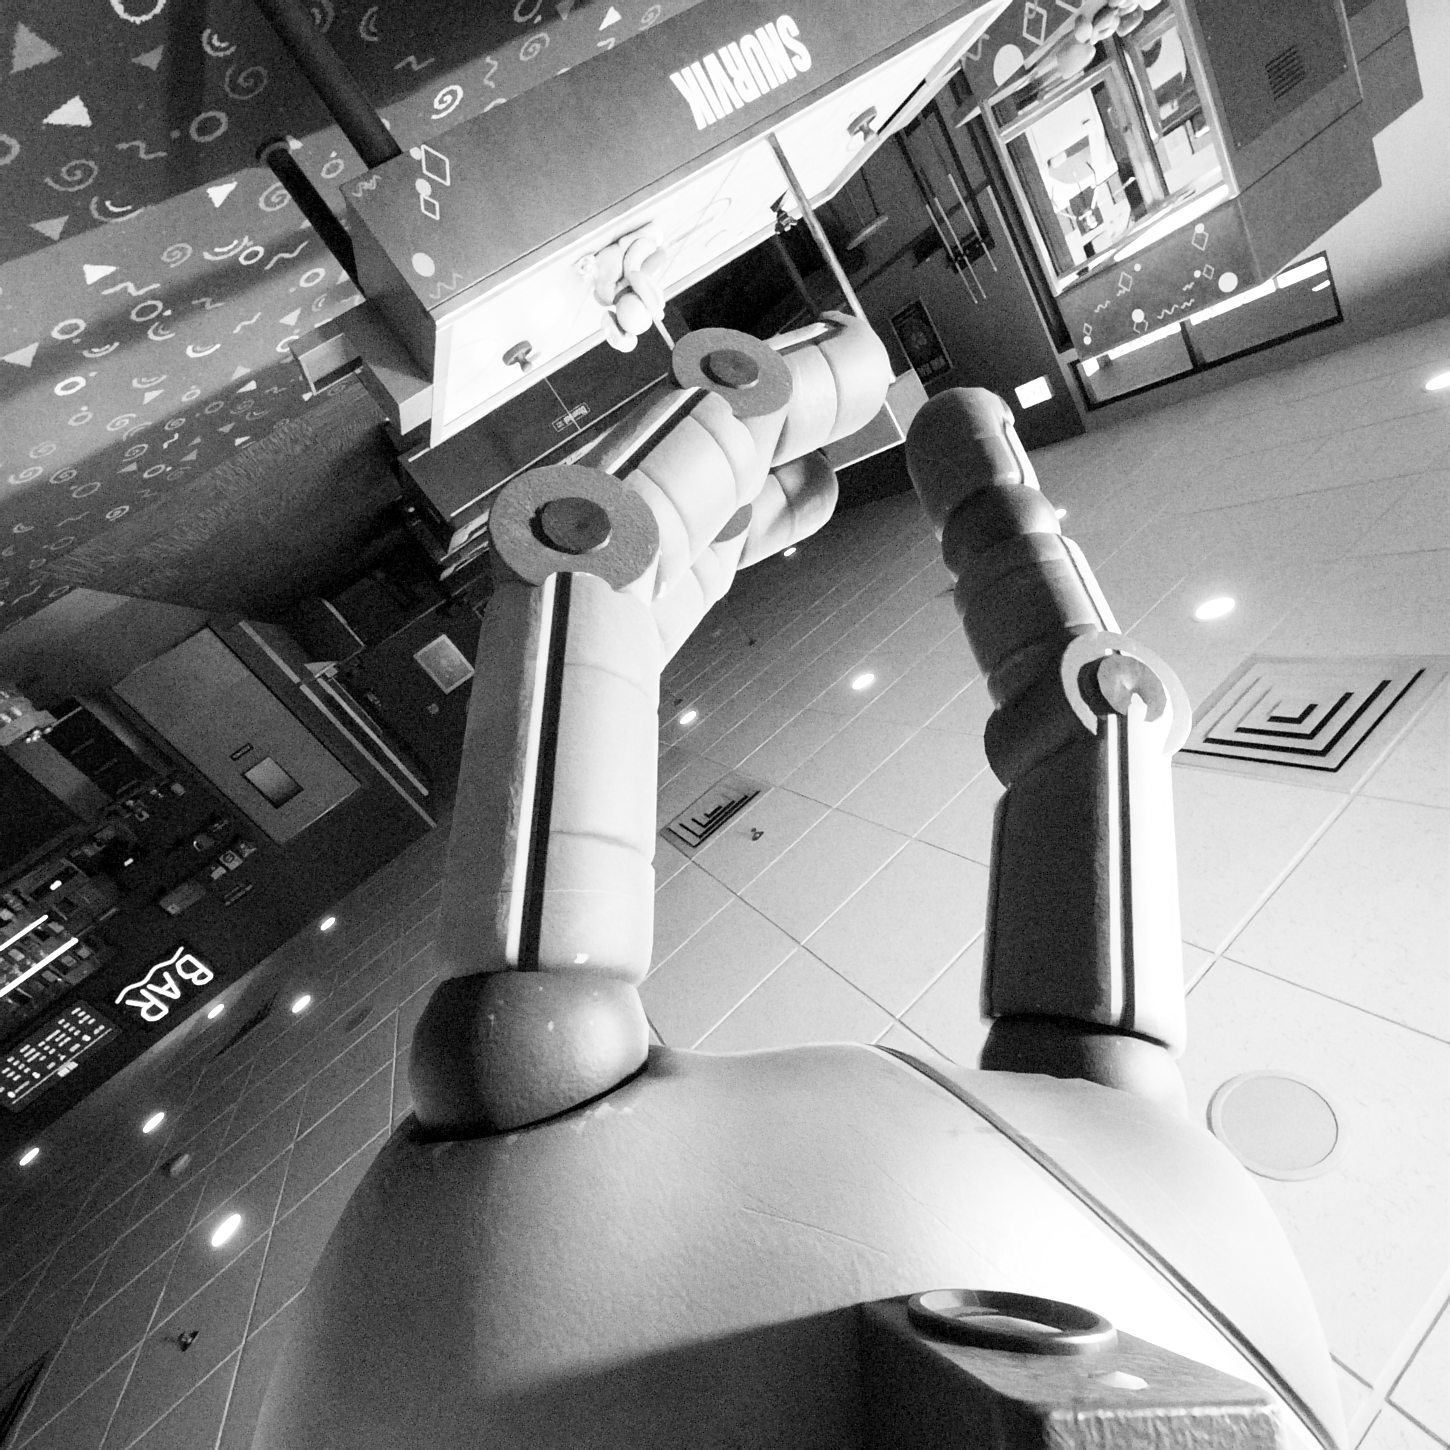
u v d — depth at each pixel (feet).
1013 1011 0.272
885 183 19.833
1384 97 10.469
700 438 0.282
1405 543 8.649
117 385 8.531
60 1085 23.286
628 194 5.217
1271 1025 5.203
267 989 21.687
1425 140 11.902
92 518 11.266
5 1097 22.739
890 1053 0.213
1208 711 8.184
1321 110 9.053
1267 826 6.563
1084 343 11.290
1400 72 10.537
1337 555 9.210
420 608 38.144
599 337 8.300
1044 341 19.314
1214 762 7.514
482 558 39.031
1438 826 5.685
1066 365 19.284
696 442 0.280
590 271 5.826
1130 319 10.534
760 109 5.513
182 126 5.888
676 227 6.640
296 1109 13.549
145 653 21.588
